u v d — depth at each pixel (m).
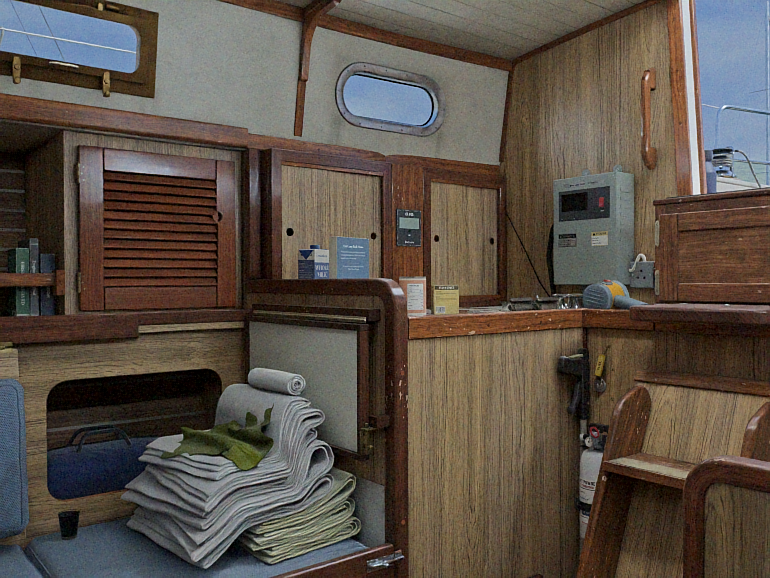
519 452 1.852
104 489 1.876
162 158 1.985
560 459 1.957
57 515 1.751
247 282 2.129
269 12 2.102
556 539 1.948
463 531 1.727
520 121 2.671
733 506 0.998
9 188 2.171
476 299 2.627
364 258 1.948
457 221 2.573
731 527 1.000
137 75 1.894
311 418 1.664
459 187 2.578
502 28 2.414
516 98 2.685
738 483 0.987
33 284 1.798
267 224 2.116
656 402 1.748
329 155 2.220
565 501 1.972
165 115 1.976
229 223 2.112
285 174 2.130
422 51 2.466
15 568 1.477
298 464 1.589
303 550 1.557
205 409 2.386
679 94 2.161
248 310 2.039
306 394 1.782
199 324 1.945
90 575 1.440
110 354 1.829
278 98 2.179
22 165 2.192
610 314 1.933
